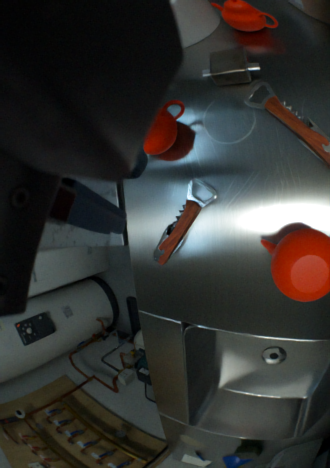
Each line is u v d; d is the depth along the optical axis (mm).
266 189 209
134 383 1137
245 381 425
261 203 215
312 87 148
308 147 165
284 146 188
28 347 983
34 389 898
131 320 1688
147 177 301
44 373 1117
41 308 1240
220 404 405
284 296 211
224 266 252
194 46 216
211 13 153
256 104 188
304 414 250
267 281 222
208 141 238
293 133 179
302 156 179
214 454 318
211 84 219
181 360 318
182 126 255
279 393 367
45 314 1187
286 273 142
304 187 184
